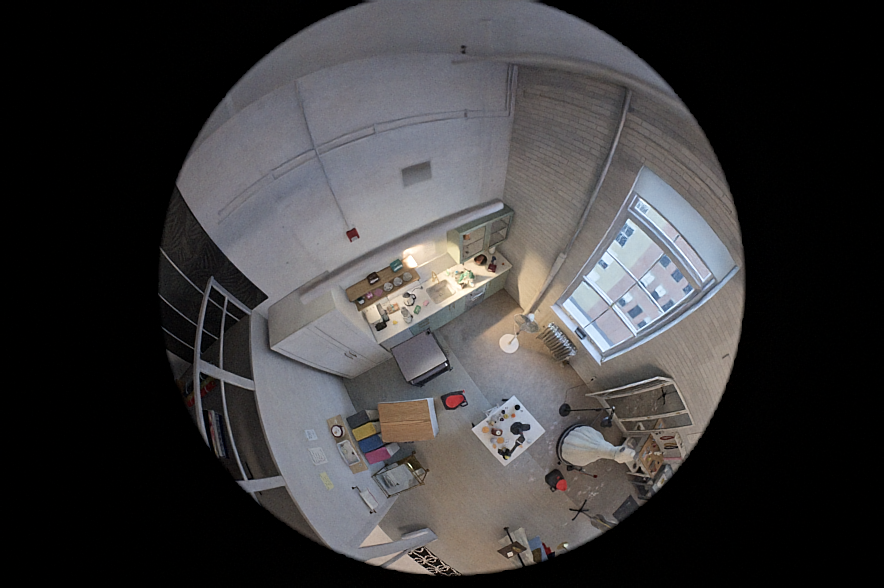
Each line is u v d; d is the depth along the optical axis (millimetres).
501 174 2560
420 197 2156
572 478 1873
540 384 3130
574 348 2858
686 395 890
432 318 3294
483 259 3683
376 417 2636
